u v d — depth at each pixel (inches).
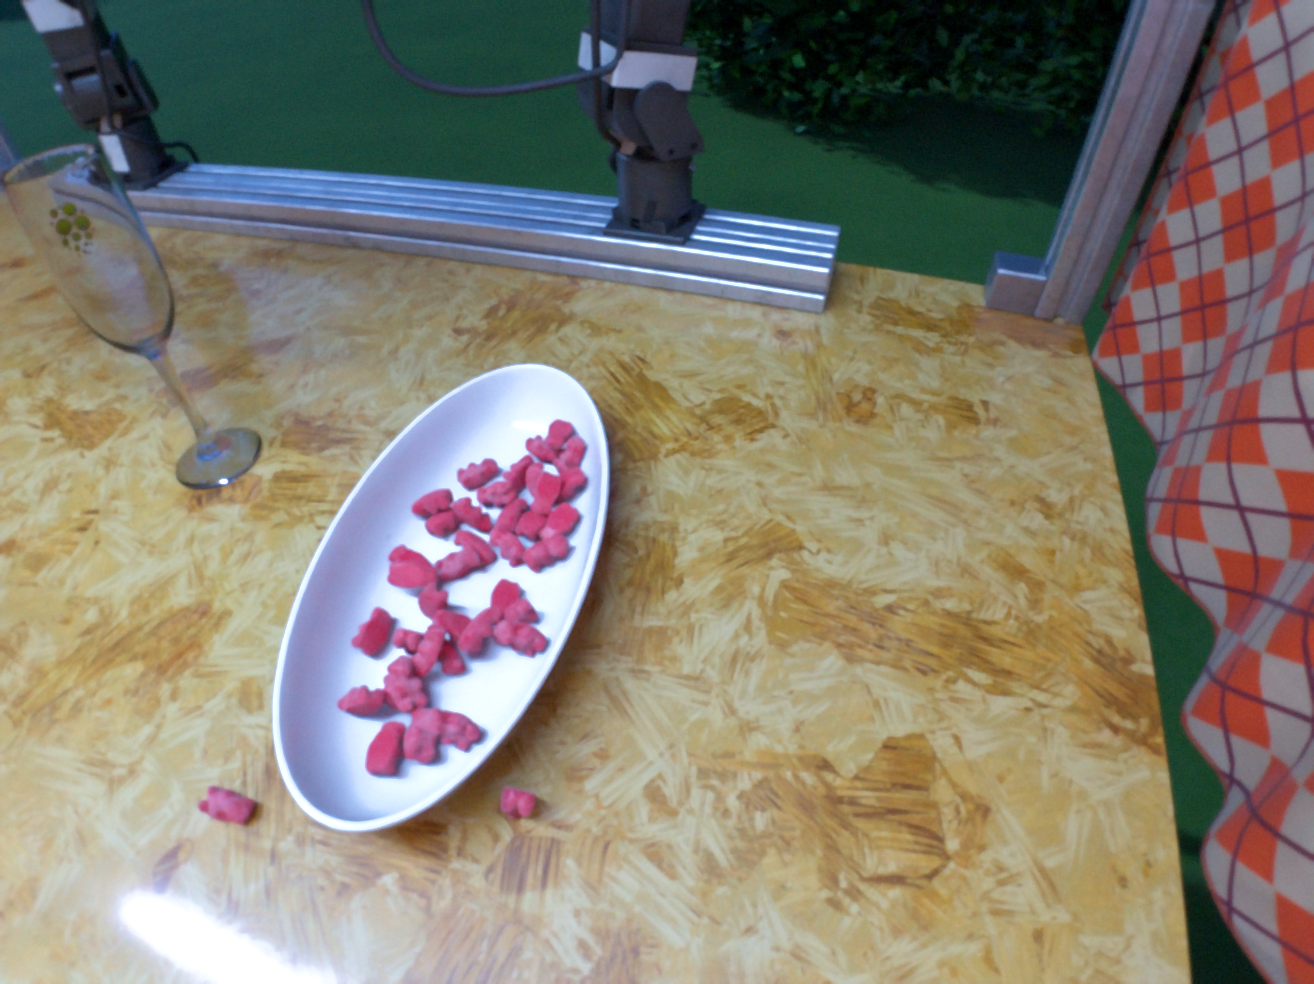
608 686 12.84
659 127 18.77
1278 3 11.95
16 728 11.95
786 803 11.25
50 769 11.42
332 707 11.80
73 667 12.97
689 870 10.53
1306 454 10.77
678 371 19.56
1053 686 12.57
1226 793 10.84
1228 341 14.23
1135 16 15.69
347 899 10.16
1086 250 19.72
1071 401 18.48
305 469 17.01
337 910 10.04
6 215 30.17
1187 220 15.46
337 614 12.90
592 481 15.24
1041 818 10.86
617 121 18.40
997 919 9.81
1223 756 10.97
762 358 19.94
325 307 22.42
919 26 111.13
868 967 9.45
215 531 15.59
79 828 10.70
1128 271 20.44
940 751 11.79
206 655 13.25
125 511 16.05
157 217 27.30
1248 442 11.80
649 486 16.44
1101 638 13.25
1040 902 9.93
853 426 17.84
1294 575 10.73
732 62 123.21
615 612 13.99
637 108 18.09
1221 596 13.09
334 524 13.31
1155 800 10.92
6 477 16.96
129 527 15.68
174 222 27.21
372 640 12.69
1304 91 11.67
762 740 12.04
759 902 10.17
